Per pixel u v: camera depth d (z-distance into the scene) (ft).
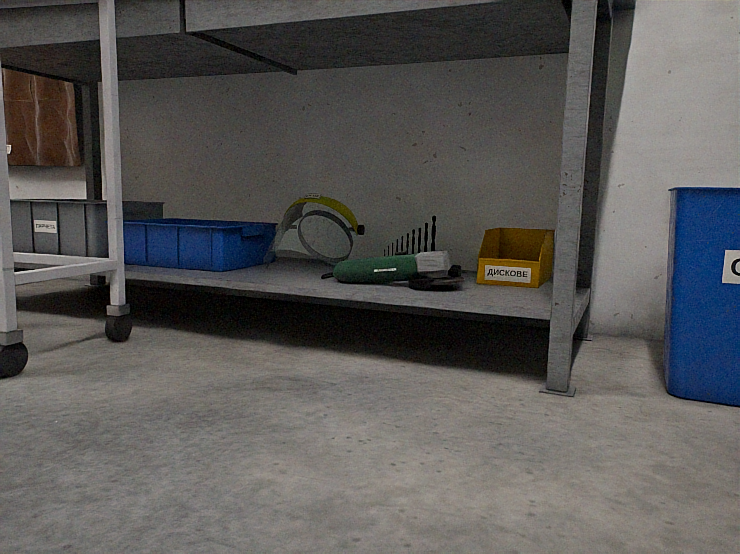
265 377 4.085
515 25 4.321
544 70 5.600
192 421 3.286
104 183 7.836
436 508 2.437
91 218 5.777
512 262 4.868
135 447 2.945
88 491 2.516
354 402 3.639
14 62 6.150
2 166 3.822
